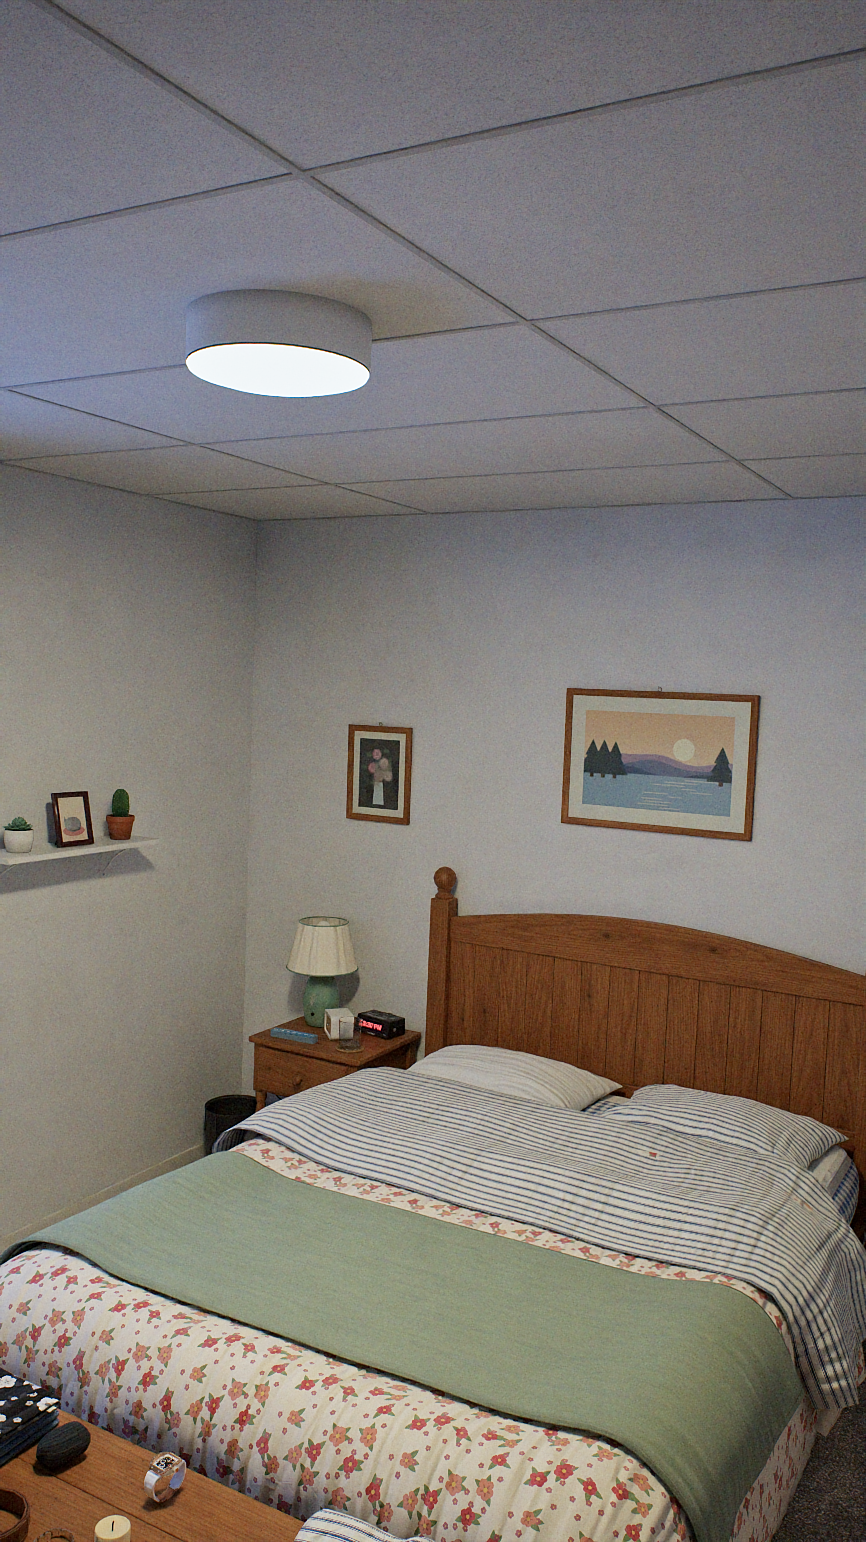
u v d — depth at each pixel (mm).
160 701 4092
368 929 4316
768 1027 3555
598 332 1967
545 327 1951
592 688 3849
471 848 4093
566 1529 1779
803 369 2139
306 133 1293
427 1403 2023
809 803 3528
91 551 3772
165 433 2929
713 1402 2078
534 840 3974
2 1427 1974
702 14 1038
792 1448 2455
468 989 4052
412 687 4180
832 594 3469
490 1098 3357
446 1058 3675
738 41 1078
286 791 4469
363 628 4269
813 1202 2873
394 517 4185
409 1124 3199
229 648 4389
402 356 2158
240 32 1096
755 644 3585
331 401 2526
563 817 3901
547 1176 2882
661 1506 1849
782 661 3548
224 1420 2059
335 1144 3090
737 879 3644
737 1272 2505
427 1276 2470
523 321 1914
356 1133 3128
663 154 1310
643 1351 2181
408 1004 4246
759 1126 3203
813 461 2958
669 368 2167
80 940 3848
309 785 4416
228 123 1270
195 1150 4404
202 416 2721
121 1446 2037
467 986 4054
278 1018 4535
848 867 3481
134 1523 1854
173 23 1085
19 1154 3690
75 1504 1891
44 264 1744
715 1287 2422
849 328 1894
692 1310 2320
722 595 3628
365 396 2470
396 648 4205
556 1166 2906
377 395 2457
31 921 3666
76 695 3760
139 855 4056
